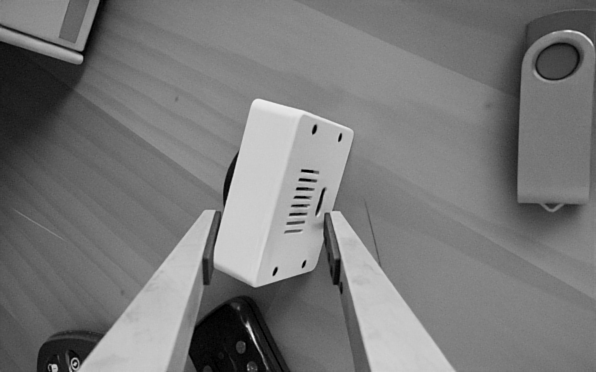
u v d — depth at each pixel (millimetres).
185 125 213
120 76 231
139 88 226
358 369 110
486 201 153
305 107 184
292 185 144
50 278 254
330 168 164
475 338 154
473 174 155
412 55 164
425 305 162
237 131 199
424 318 162
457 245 157
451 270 158
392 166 167
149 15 223
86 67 242
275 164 138
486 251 153
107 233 235
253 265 142
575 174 133
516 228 149
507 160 150
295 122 135
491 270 152
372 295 120
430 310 161
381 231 169
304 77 184
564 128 134
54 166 253
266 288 192
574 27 135
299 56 185
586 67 132
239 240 144
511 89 150
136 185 226
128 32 229
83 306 242
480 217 154
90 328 239
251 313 187
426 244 161
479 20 155
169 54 217
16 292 266
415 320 112
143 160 224
